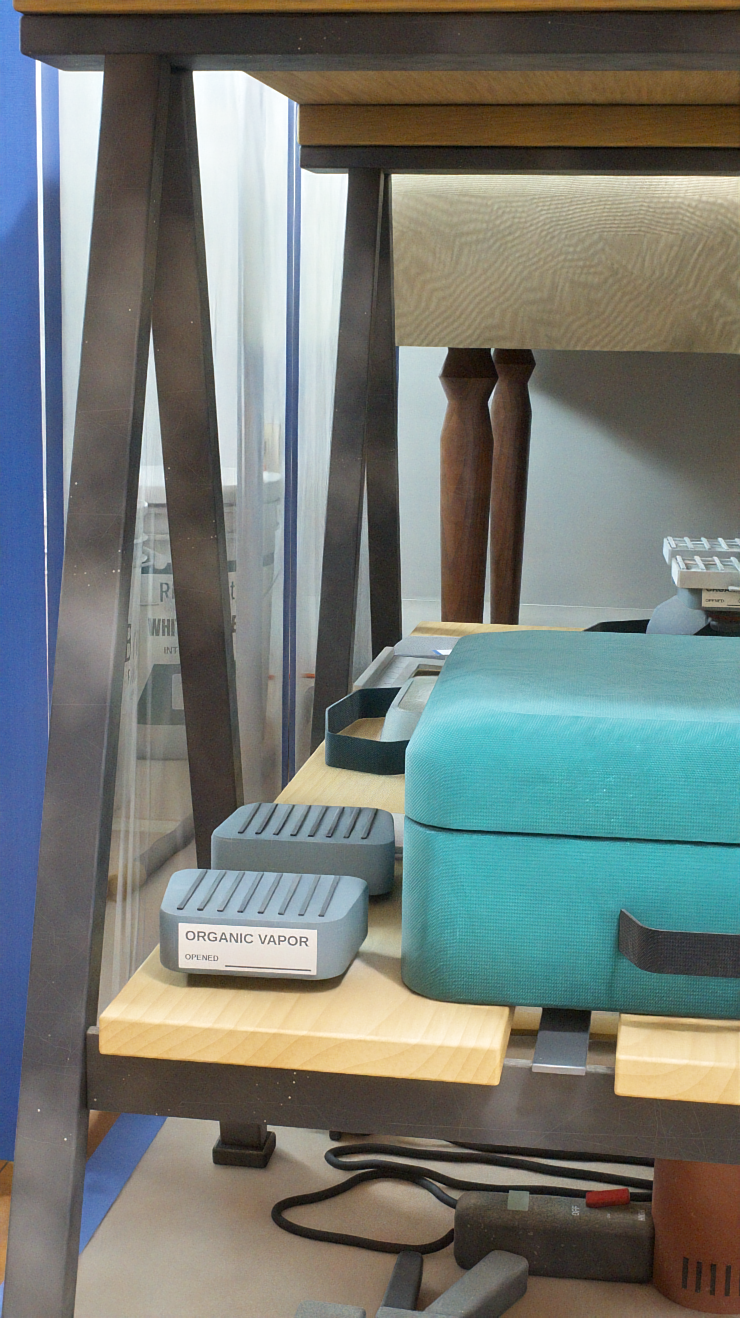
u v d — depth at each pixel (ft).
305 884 3.041
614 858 2.790
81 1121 2.895
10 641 4.085
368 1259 3.909
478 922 2.833
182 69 3.245
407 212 6.731
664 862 2.782
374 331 5.805
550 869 2.805
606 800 2.776
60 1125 2.875
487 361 7.098
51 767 2.947
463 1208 3.844
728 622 5.526
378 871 3.294
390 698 4.865
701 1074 2.661
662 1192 3.757
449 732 2.828
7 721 4.119
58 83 3.996
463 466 7.132
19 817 4.154
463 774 2.795
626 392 9.668
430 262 6.747
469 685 3.101
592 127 5.286
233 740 3.837
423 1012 2.829
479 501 7.177
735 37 2.922
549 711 2.889
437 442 9.866
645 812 2.772
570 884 2.805
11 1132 4.293
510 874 2.814
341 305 5.398
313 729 5.256
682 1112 2.765
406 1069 2.730
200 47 3.053
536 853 2.803
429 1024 2.782
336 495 5.330
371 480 6.037
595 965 2.823
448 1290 3.631
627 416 9.689
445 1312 3.548
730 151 5.268
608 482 9.763
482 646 3.469
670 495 9.725
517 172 5.474
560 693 3.028
